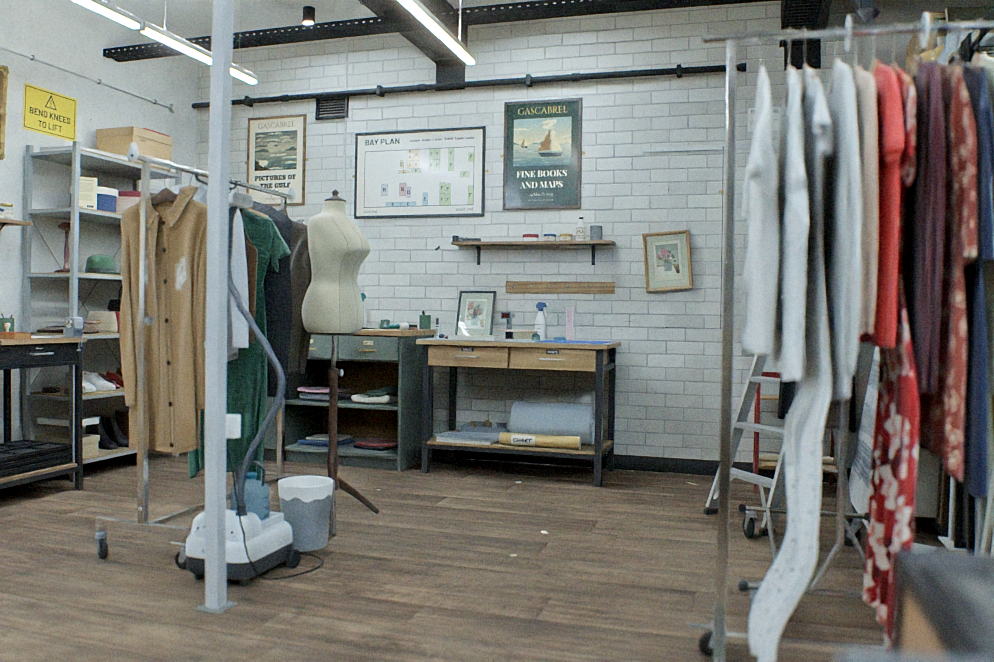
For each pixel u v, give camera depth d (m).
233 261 3.278
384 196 5.768
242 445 3.608
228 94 2.688
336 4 5.262
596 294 5.349
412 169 5.704
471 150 5.577
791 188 1.783
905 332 1.860
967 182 1.765
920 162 1.912
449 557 3.341
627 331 5.292
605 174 5.324
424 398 5.078
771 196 1.896
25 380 4.667
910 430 1.797
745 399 4.162
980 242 1.769
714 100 5.118
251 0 5.192
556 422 4.986
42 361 4.128
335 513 3.678
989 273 1.852
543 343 4.819
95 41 5.192
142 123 5.652
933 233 1.825
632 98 5.267
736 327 5.094
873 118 1.827
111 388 4.934
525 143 5.467
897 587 0.989
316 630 2.536
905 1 4.782
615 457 5.316
